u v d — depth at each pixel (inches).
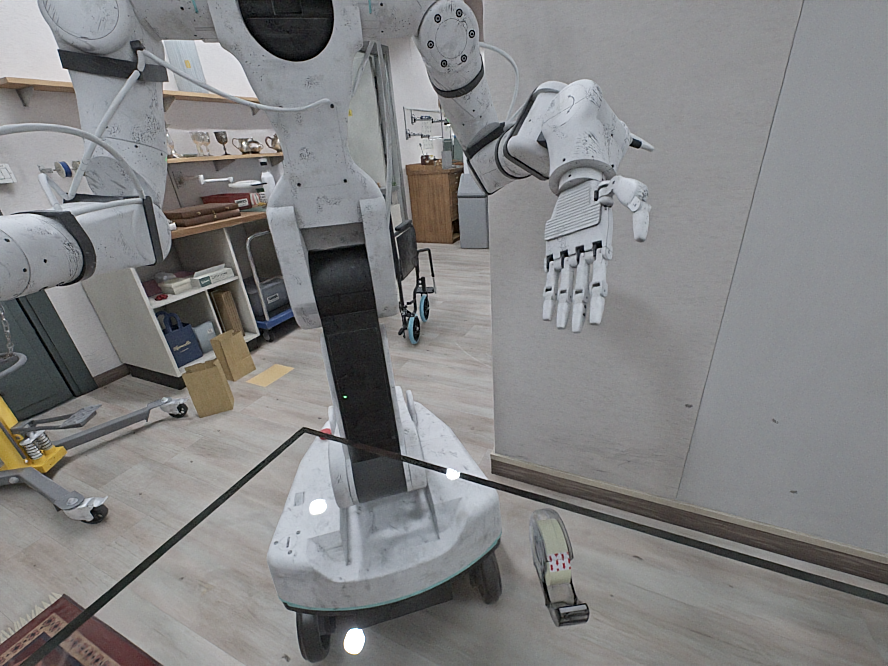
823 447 39.45
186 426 75.81
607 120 18.26
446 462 42.24
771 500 44.04
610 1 31.70
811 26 27.88
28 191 76.96
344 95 23.50
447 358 93.47
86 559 51.22
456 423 71.44
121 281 78.05
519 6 34.29
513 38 35.47
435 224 200.59
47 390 83.23
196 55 95.19
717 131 32.42
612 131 18.65
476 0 224.99
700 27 30.21
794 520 43.94
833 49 27.92
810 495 42.02
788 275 34.60
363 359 31.04
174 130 98.96
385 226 27.51
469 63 25.65
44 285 16.46
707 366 40.71
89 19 18.61
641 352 42.93
